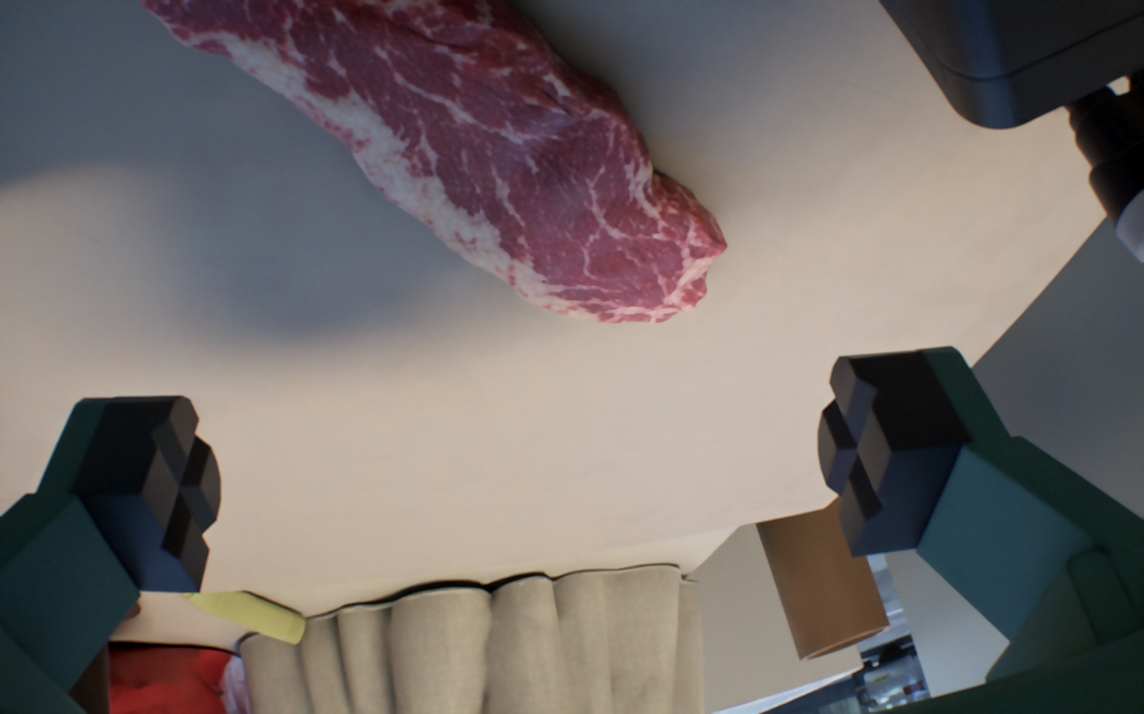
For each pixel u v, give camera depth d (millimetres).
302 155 139
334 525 280
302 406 209
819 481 367
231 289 164
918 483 78
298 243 158
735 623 677
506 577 477
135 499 71
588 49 135
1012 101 75
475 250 159
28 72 103
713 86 149
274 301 171
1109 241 415
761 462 324
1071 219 222
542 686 438
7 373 163
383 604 459
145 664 455
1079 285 444
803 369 261
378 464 247
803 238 198
